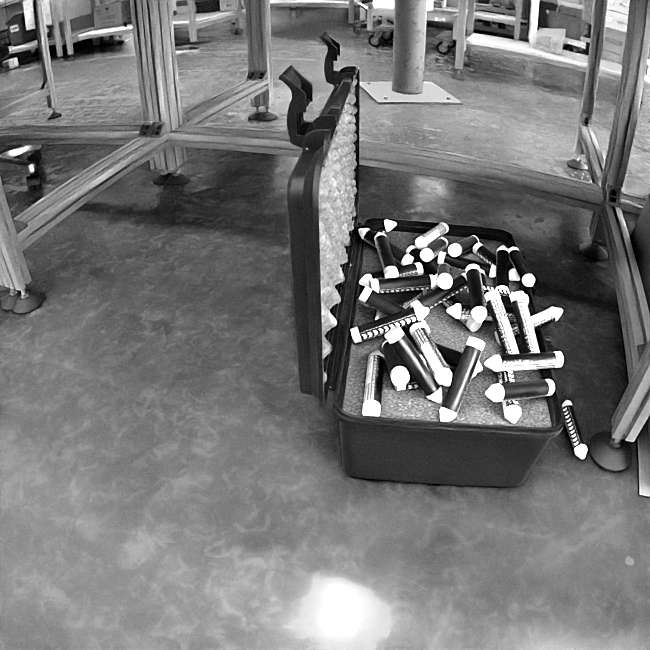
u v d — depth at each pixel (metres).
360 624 0.565
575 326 0.982
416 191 1.433
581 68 2.395
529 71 2.981
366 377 0.682
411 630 0.556
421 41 2.073
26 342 0.960
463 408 0.658
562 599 0.567
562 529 0.648
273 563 0.631
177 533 0.661
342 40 3.579
